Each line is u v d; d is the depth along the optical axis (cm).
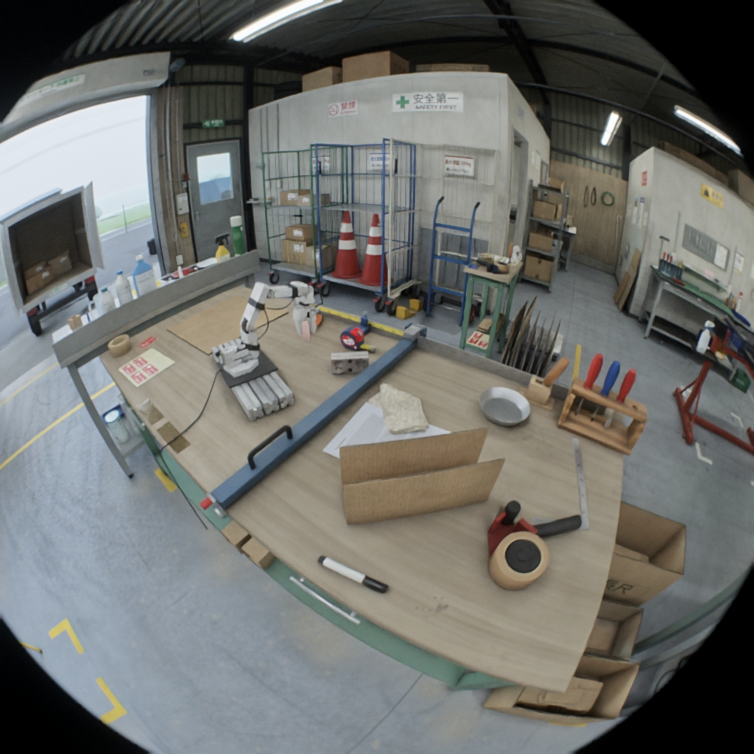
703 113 126.1
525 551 48.4
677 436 168.7
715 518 99.1
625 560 72.3
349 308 338.9
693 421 161.8
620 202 444.4
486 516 62.0
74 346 108.9
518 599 45.3
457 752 47.4
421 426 82.5
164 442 78.6
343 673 84.4
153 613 93.6
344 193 356.8
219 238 167.1
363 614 46.4
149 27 137.7
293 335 125.9
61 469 150.2
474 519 61.7
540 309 349.3
